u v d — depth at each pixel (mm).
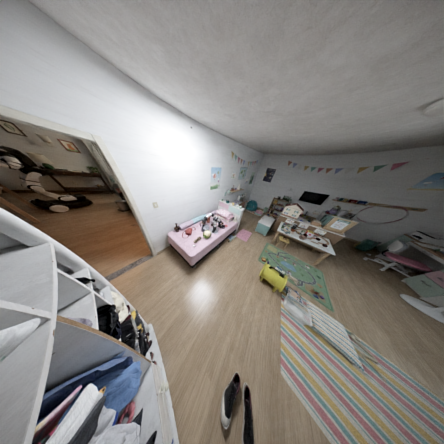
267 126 1509
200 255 2029
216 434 1128
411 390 1593
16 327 230
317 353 1553
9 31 919
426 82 932
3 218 426
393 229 3581
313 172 3949
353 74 777
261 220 3589
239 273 2216
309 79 782
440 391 1671
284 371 1384
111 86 1146
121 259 2182
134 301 1660
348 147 2610
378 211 3565
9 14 915
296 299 1846
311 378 1408
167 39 713
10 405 251
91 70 1076
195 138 1880
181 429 1123
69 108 1054
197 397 1200
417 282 2698
